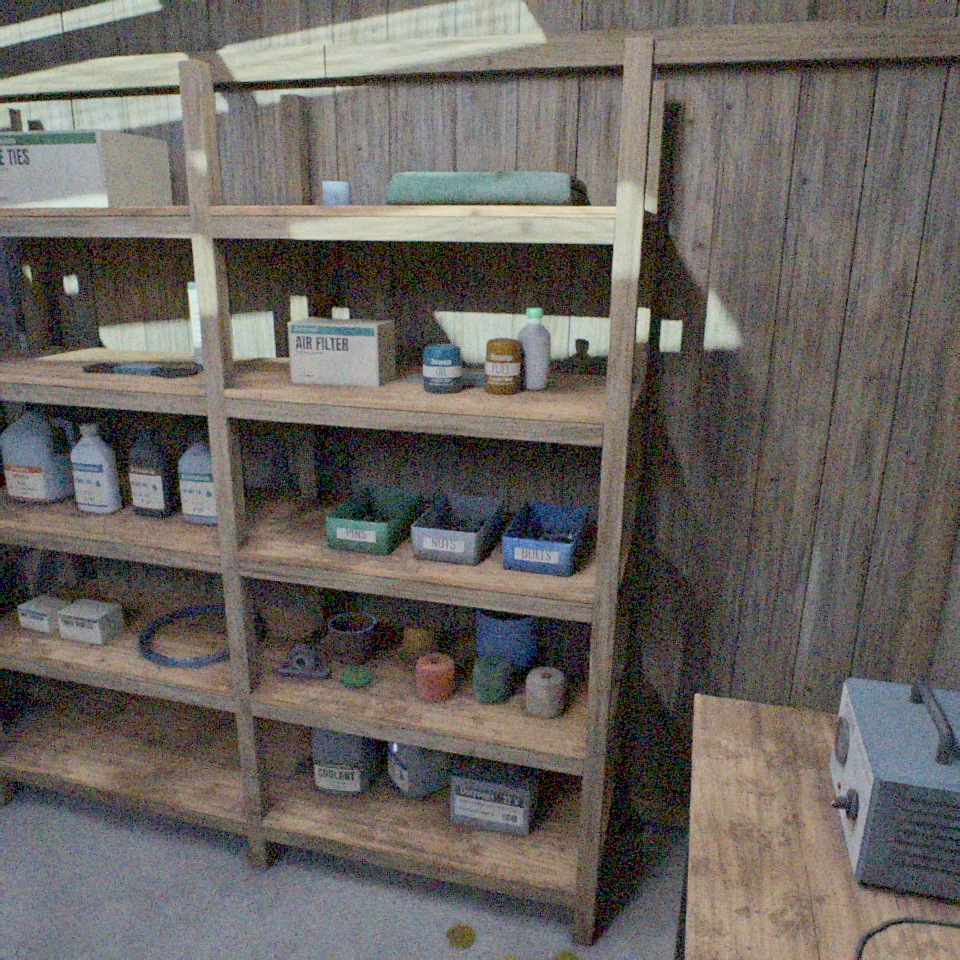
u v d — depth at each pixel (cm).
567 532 182.6
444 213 141.7
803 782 120.6
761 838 109.2
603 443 146.0
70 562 239.0
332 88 187.7
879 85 158.8
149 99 200.4
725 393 183.9
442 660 184.8
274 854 206.0
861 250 168.1
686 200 174.4
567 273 185.6
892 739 102.2
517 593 159.3
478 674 181.4
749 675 202.0
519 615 202.8
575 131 176.4
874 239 166.9
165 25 193.9
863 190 164.9
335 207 146.7
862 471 180.8
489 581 161.1
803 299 173.9
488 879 182.3
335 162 192.5
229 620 180.3
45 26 202.2
